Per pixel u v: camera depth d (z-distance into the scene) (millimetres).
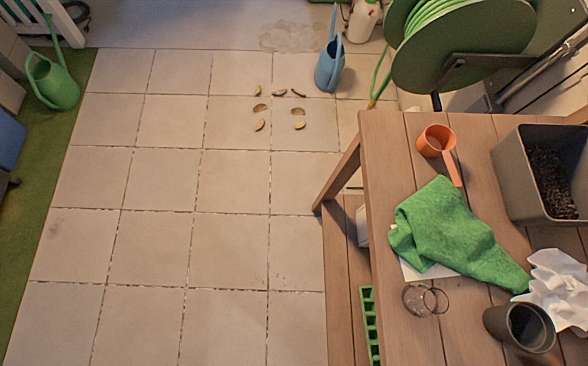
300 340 1325
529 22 784
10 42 1696
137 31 2016
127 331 1336
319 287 1409
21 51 1775
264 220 1530
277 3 2119
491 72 965
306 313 1367
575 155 655
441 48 878
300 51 1949
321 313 1367
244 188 1594
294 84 1850
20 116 1761
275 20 2055
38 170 1631
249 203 1563
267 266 1445
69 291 1398
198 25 2037
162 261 1452
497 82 1024
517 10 752
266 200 1569
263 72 1884
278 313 1367
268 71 1887
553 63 841
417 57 915
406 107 1710
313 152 1680
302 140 1703
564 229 646
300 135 1715
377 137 730
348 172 1016
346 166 968
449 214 637
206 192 1585
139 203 1561
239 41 1982
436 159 708
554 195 664
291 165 1644
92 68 1903
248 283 1415
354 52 1949
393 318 580
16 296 1389
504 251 623
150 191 1586
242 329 1341
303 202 1566
